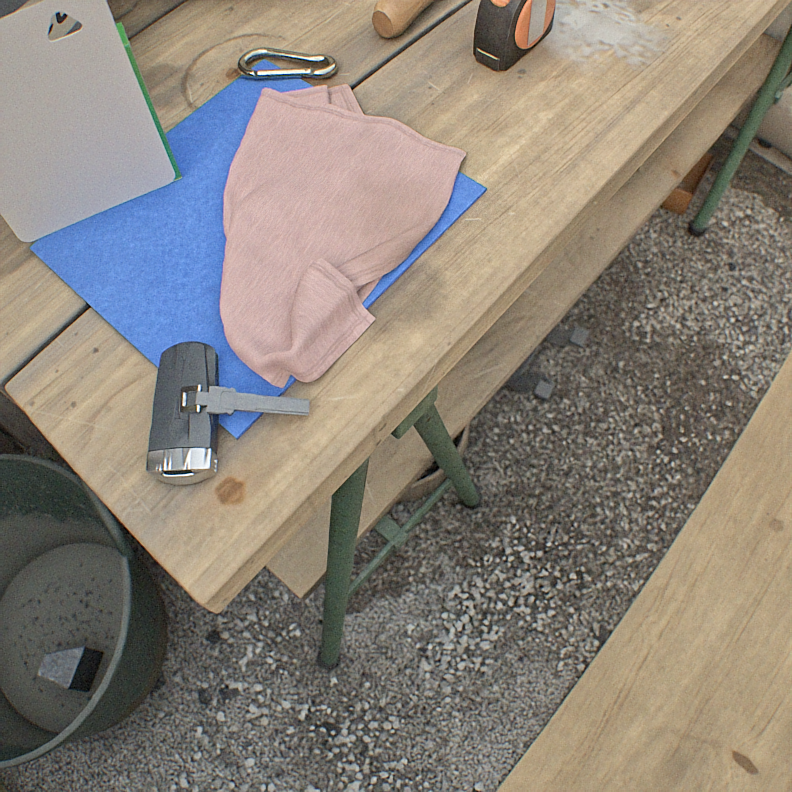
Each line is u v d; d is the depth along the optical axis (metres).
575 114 0.537
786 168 1.525
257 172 0.515
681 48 0.569
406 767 1.053
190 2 0.624
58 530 1.173
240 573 0.409
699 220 1.416
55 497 1.069
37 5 0.362
